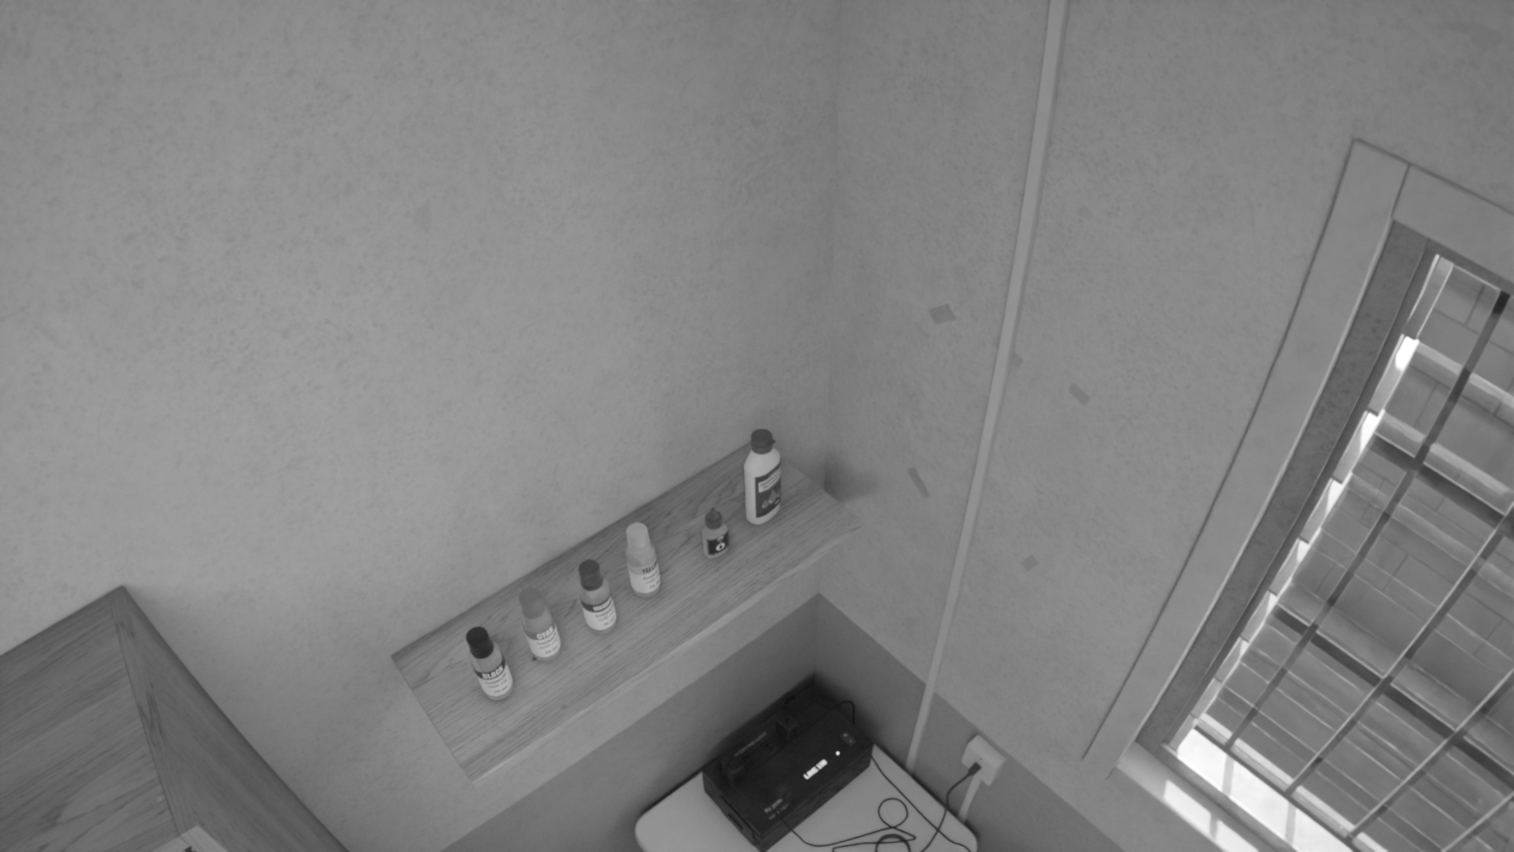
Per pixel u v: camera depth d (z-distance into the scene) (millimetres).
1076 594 1125
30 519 649
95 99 539
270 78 627
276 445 799
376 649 1020
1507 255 519
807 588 1673
